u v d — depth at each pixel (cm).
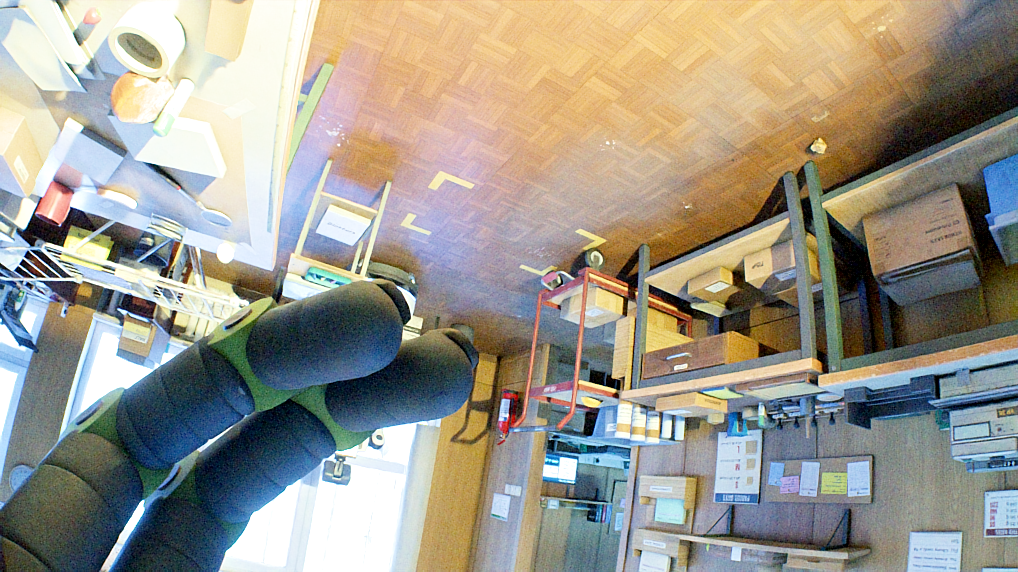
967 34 83.8
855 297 182.7
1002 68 86.8
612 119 159.4
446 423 463.5
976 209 118.7
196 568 6.4
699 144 161.6
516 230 246.9
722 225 207.7
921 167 112.0
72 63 52.0
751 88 131.0
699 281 210.3
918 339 150.1
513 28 129.2
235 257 129.0
